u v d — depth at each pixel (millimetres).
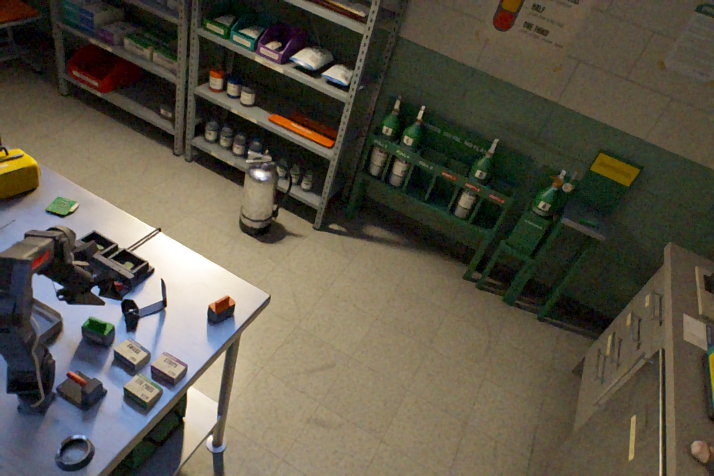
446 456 2248
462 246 3259
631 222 2729
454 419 2398
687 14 2190
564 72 2508
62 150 3144
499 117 2755
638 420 1695
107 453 1101
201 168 3344
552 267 3062
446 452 2263
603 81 2454
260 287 2711
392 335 2685
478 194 2826
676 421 1488
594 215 2688
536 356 2822
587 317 3123
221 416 1877
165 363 1257
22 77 3622
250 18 2845
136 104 3402
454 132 2876
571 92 2539
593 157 2648
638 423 1685
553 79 2545
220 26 2759
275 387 2297
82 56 3482
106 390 1191
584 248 2854
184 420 1833
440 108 2873
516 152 2810
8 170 1529
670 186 2557
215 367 2299
